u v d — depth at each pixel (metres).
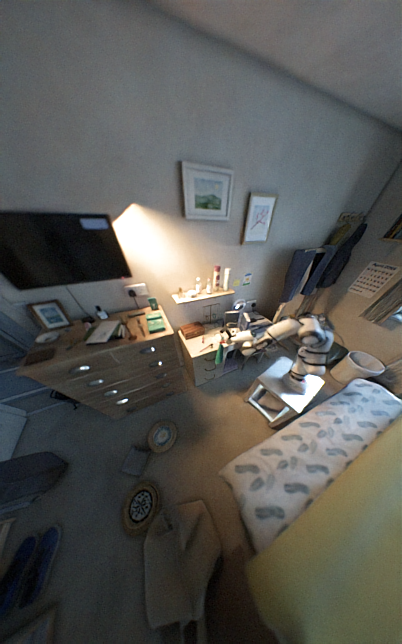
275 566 0.540
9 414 1.351
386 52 0.580
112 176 0.669
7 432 1.289
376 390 1.167
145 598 0.812
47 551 0.881
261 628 0.756
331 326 2.228
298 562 0.542
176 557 0.857
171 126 0.644
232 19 0.496
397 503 0.685
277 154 0.873
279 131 0.806
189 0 0.455
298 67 0.649
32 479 0.967
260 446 0.892
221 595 0.819
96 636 0.736
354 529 0.605
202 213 0.900
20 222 0.580
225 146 0.757
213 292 1.281
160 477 1.183
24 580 0.843
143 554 0.916
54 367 0.753
